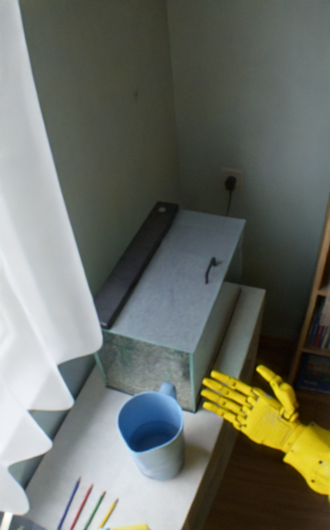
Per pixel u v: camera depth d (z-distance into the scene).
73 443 0.999
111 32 0.921
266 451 1.665
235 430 1.730
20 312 0.563
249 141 1.409
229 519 1.450
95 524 0.831
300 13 1.043
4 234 0.601
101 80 0.938
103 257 1.144
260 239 1.678
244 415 0.678
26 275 0.664
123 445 0.990
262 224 1.626
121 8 0.932
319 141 1.308
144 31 1.077
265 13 1.084
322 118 1.249
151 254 1.070
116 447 0.987
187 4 1.146
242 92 1.295
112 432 1.019
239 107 1.336
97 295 0.966
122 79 1.031
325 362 1.827
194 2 1.134
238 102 1.325
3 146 0.511
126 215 1.230
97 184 1.034
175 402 0.821
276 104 1.280
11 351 0.620
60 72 0.785
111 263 1.198
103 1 0.850
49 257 0.656
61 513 0.852
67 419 1.053
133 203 1.259
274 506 1.468
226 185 1.512
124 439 0.824
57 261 0.666
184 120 1.445
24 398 0.727
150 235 1.108
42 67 0.728
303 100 1.234
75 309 0.750
